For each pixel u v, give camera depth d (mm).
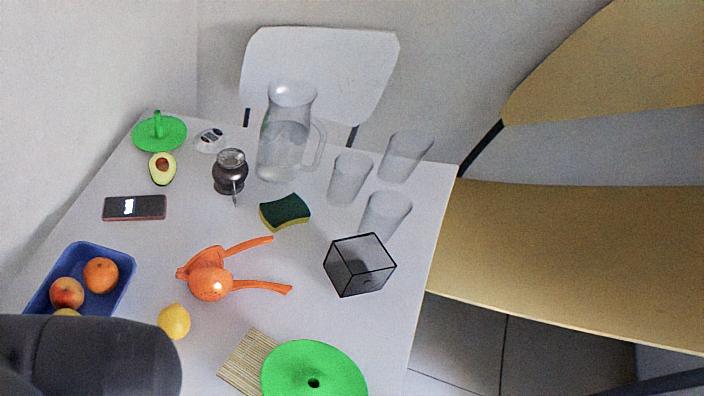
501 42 1093
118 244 928
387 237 826
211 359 743
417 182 889
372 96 1147
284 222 862
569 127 1178
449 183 874
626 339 965
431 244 802
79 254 904
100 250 872
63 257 873
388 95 1247
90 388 354
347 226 855
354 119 1198
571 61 1042
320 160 970
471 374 1344
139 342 367
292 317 764
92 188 1044
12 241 920
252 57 1248
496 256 1079
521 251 1080
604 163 1220
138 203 976
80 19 872
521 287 1026
